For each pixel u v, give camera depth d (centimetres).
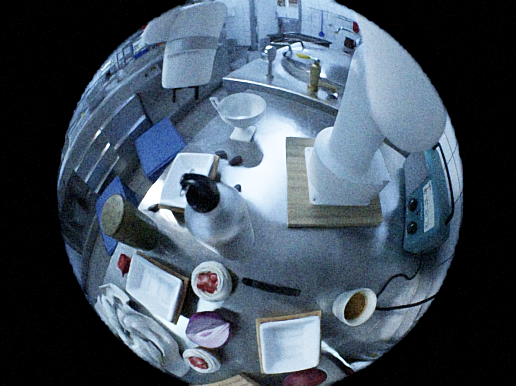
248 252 28.1
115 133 105.4
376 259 26.7
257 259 28.4
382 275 24.9
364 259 27.0
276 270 27.4
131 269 22.2
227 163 37.5
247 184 35.0
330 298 24.3
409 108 5.7
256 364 18.3
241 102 37.8
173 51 13.5
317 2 111.4
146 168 111.9
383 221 28.6
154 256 28.2
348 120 19.2
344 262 27.2
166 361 14.3
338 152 24.3
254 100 36.8
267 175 35.8
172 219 31.9
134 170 152.3
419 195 24.6
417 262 24.3
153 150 120.0
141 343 13.4
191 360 14.8
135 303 22.7
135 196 135.8
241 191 34.3
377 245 28.0
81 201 110.8
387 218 30.3
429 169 21.5
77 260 71.3
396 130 8.0
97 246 110.8
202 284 21.7
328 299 24.3
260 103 36.1
